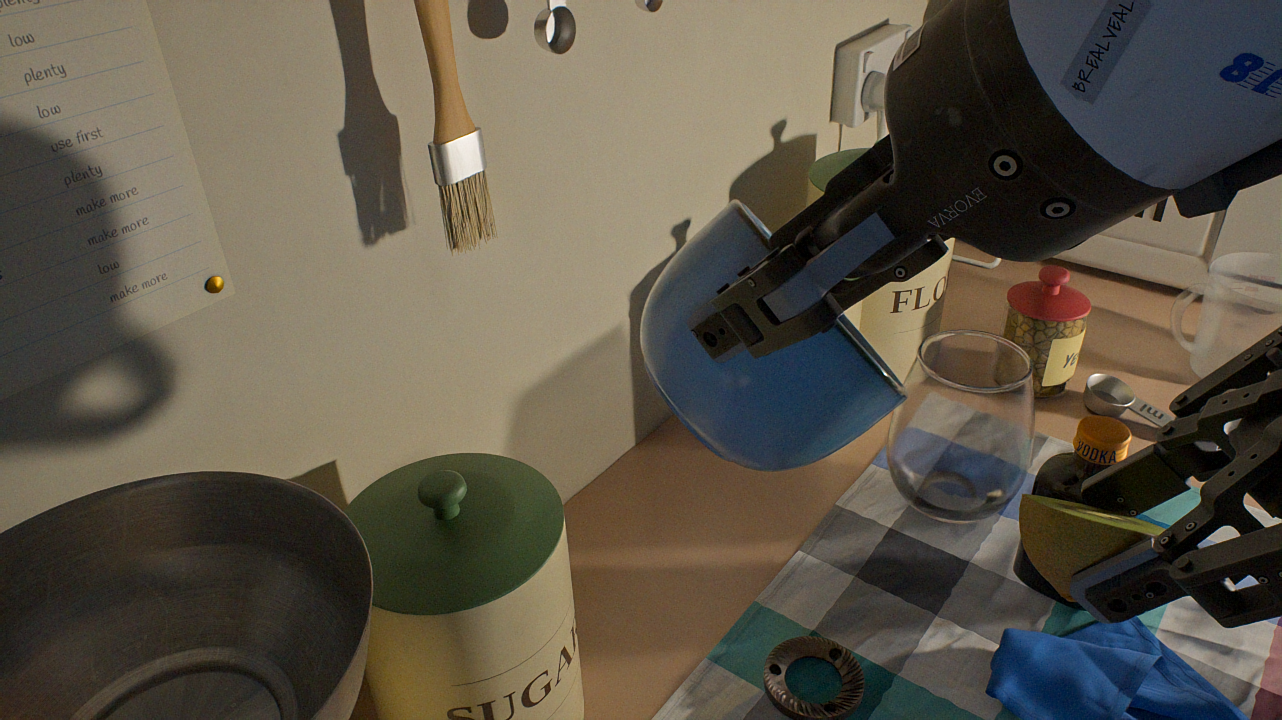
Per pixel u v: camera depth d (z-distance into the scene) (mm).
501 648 487
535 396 698
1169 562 331
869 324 855
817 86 897
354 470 577
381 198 528
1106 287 1038
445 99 492
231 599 418
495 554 485
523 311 657
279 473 532
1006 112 226
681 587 693
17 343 398
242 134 450
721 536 736
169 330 452
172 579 419
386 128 516
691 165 767
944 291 872
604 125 663
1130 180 224
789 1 808
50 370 413
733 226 383
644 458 820
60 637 397
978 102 230
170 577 419
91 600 407
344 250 519
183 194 435
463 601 465
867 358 364
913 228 259
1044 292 840
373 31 490
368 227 527
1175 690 593
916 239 261
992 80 226
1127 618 348
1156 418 821
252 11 435
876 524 740
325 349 530
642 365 804
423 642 473
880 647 640
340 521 388
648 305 407
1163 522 730
